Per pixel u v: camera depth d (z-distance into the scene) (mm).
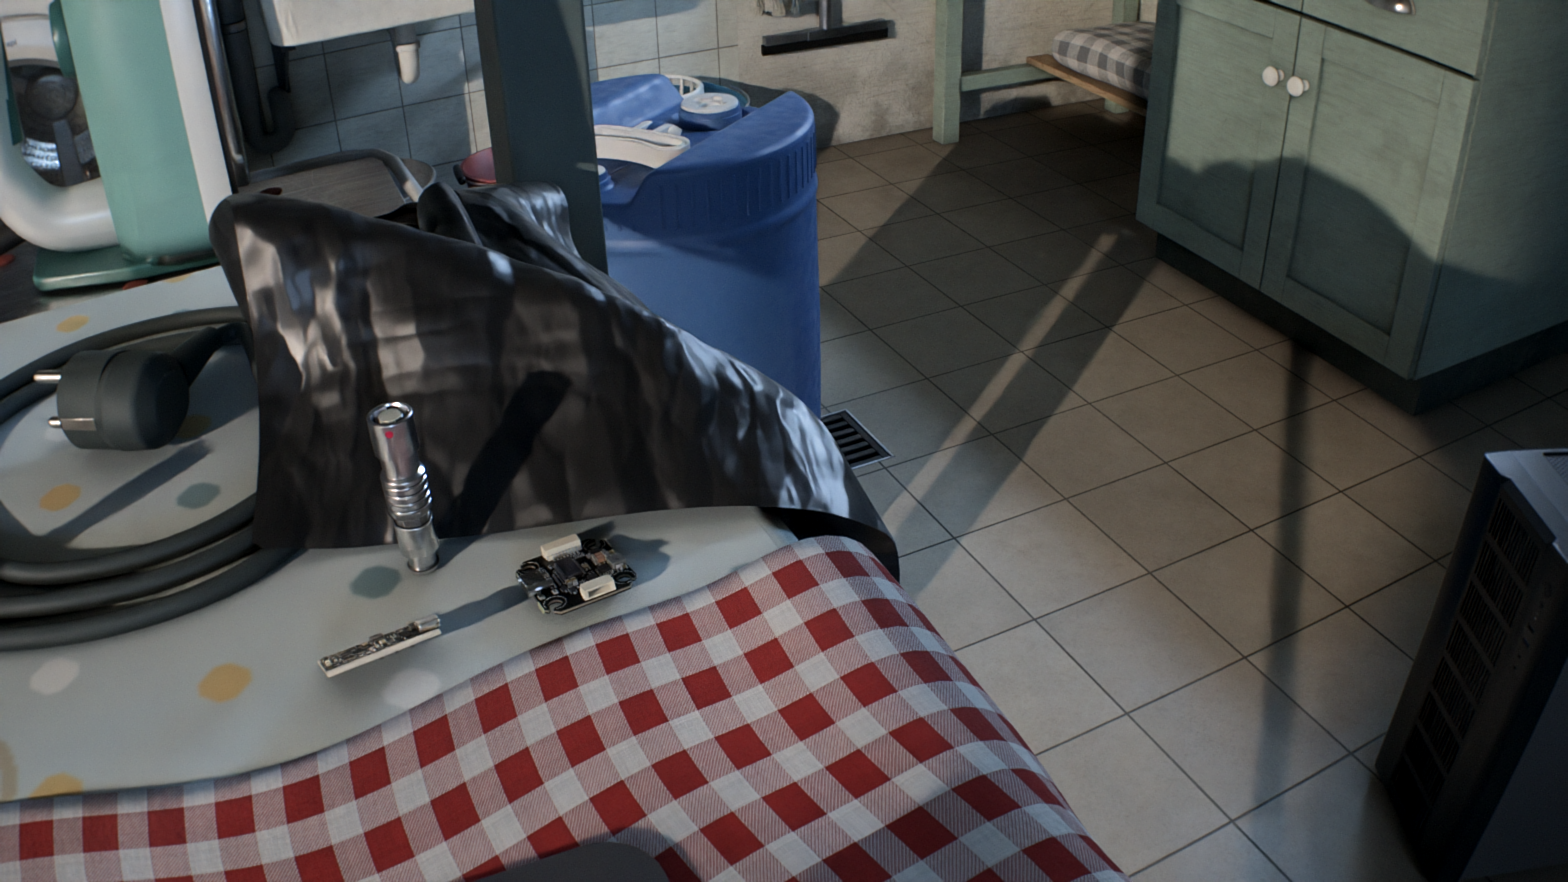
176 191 572
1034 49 3272
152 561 364
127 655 332
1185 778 1394
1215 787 1379
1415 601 1629
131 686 321
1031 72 3157
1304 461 1924
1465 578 1172
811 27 2953
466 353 389
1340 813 1331
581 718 311
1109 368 2181
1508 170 1806
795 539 378
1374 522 1784
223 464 414
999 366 2195
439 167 2712
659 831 281
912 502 1866
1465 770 1160
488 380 388
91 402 400
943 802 279
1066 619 1636
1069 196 2841
